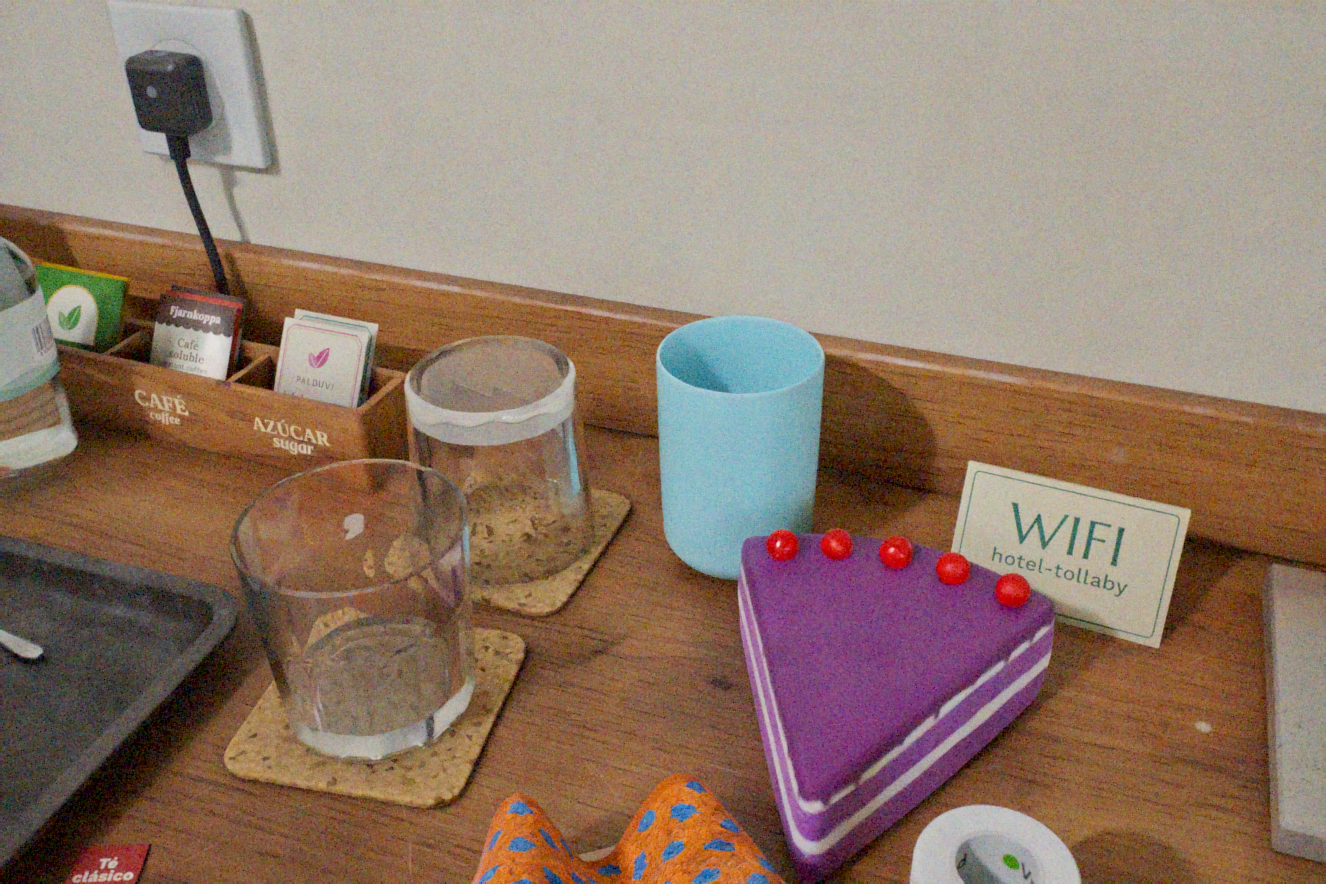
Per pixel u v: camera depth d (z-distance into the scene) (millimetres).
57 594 553
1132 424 564
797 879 428
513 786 465
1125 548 522
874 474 627
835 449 628
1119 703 495
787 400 504
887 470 623
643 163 609
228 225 726
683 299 639
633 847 414
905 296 593
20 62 723
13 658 523
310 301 708
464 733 482
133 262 744
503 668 513
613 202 626
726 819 410
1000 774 466
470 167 646
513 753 478
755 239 607
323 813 455
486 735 482
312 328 644
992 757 473
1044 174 541
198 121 662
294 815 455
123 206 749
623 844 419
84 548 593
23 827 427
